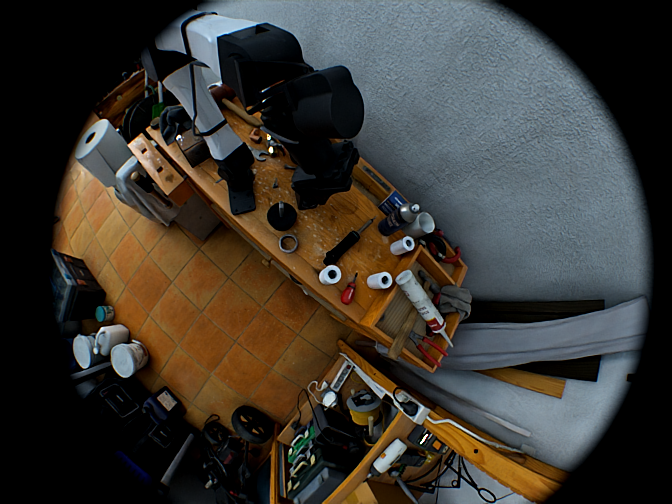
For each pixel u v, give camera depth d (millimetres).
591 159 180
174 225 1027
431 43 225
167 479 353
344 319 968
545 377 473
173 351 911
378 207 605
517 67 169
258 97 128
